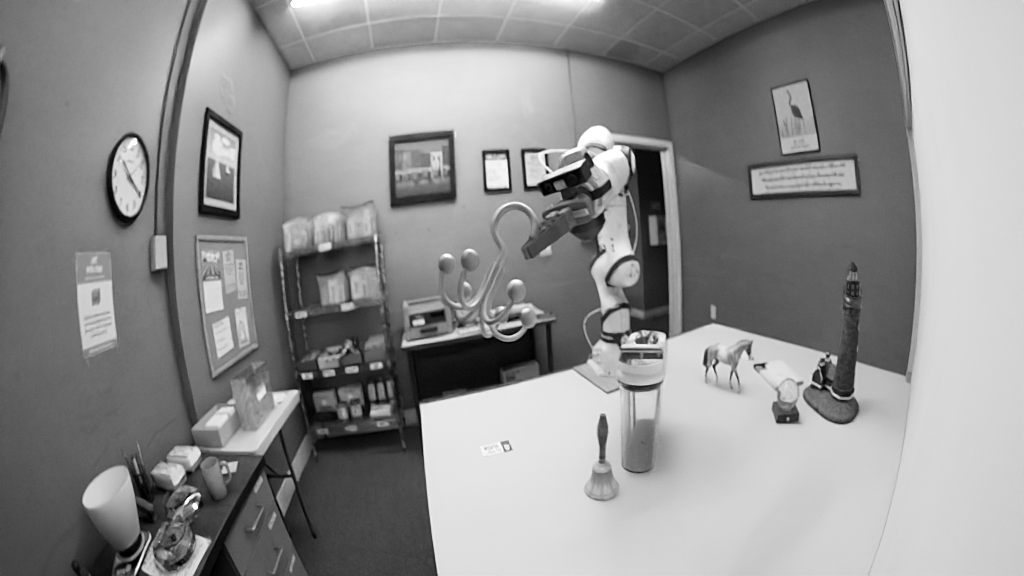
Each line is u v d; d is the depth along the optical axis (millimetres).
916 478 106
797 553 320
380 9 1886
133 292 448
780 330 2379
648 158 5204
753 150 2443
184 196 797
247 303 1513
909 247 937
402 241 2661
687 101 3158
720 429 776
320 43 1971
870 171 1234
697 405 930
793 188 2068
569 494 676
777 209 2291
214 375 1019
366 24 2000
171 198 694
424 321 2345
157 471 396
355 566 1249
